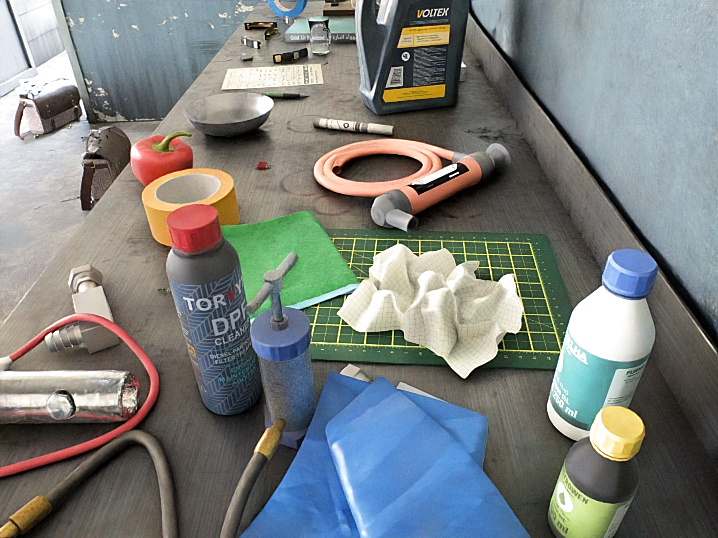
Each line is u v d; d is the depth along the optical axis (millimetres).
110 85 3333
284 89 1109
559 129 761
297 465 402
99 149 2514
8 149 3182
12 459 414
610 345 356
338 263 593
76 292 559
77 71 3276
